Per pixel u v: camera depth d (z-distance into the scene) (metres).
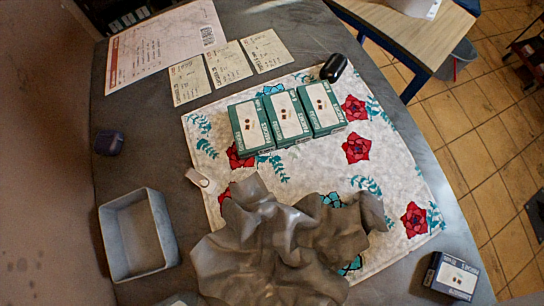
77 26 0.418
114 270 0.264
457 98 1.308
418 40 0.459
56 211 0.252
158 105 0.392
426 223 0.296
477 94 1.312
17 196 0.194
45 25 0.303
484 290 0.255
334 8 0.531
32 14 0.268
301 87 0.350
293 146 0.346
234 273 0.288
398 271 0.282
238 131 0.332
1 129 0.191
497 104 1.279
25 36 0.250
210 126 0.365
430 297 0.264
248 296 0.273
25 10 0.251
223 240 0.283
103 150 0.346
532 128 1.199
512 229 1.003
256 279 0.288
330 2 0.523
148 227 0.320
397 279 0.279
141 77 0.418
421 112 1.288
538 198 1.032
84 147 0.365
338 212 0.287
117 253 0.287
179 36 0.447
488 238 1.010
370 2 0.507
